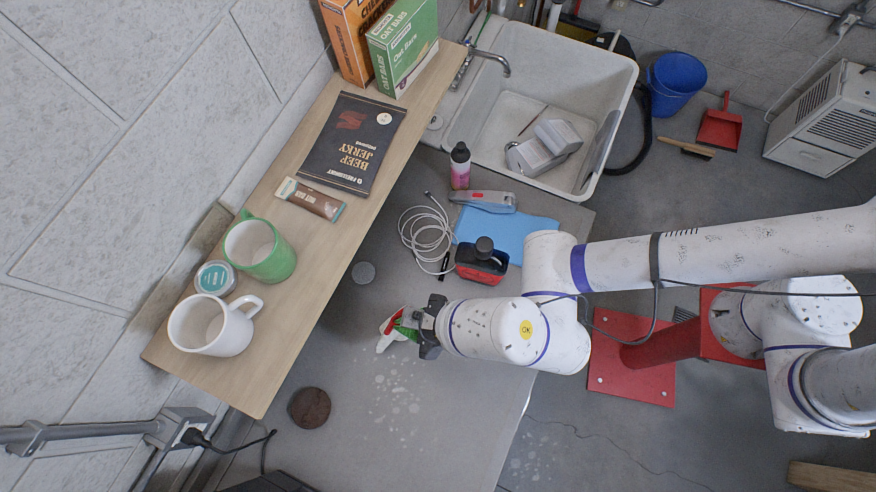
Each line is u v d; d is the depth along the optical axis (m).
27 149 0.430
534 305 0.677
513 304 0.655
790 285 0.968
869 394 0.684
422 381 1.106
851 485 1.530
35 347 0.520
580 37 2.478
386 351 1.134
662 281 0.673
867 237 0.525
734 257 0.606
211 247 0.743
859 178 2.307
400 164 0.802
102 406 0.655
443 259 1.209
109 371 0.641
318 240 0.750
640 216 2.242
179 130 0.588
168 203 0.620
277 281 0.714
